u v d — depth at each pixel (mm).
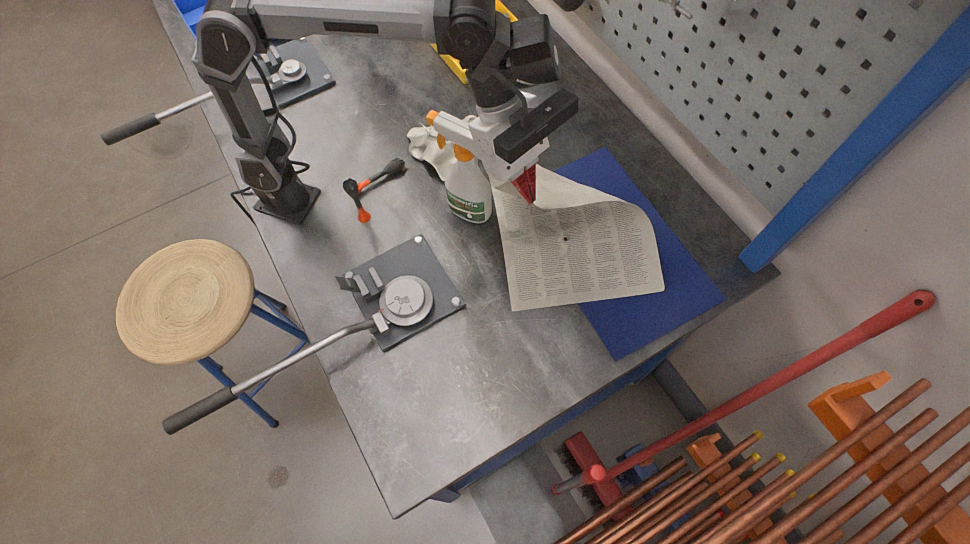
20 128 2113
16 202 1959
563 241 880
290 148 834
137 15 2387
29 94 2191
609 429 1572
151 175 2001
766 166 758
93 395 1642
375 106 1057
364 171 989
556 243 878
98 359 1692
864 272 761
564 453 1525
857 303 800
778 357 1040
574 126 1026
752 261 870
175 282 1185
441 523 1471
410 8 570
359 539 1457
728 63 728
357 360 832
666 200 950
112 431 1593
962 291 646
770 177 761
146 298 1169
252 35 581
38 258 1855
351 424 790
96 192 1972
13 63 2271
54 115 2139
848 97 599
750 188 808
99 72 2238
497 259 905
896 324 715
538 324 853
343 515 1484
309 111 1054
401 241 923
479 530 1461
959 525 534
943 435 561
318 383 1646
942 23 484
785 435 1153
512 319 857
